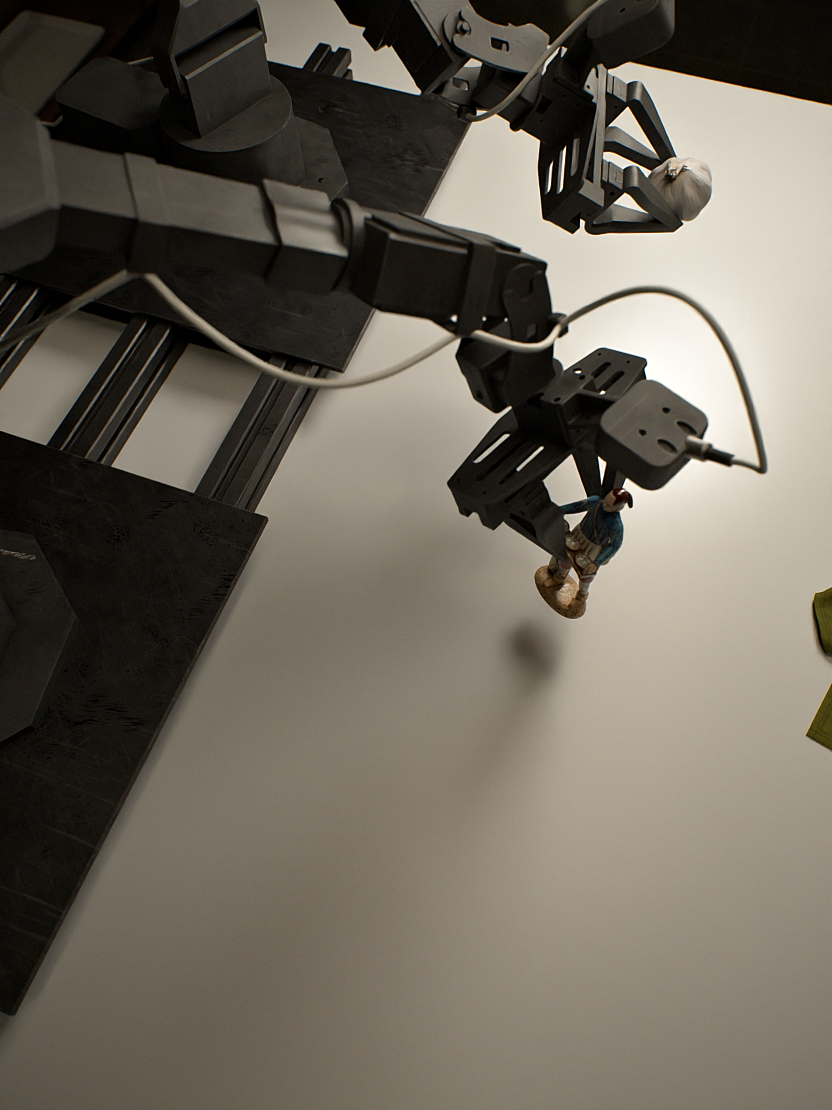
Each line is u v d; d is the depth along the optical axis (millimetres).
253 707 690
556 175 625
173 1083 572
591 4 565
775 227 933
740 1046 580
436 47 570
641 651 710
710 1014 589
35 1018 590
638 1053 578
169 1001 594
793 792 657
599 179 610
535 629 719
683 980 598
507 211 946
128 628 671
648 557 750
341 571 745
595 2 563
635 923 615
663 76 1051
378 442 806
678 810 651
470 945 609
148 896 625
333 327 810
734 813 650
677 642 713
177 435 811
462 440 807
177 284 836
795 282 896
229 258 409
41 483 732
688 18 2465
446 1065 576
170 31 734
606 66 567
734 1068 574
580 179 591
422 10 563
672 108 1024
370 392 833
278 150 827
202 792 659
